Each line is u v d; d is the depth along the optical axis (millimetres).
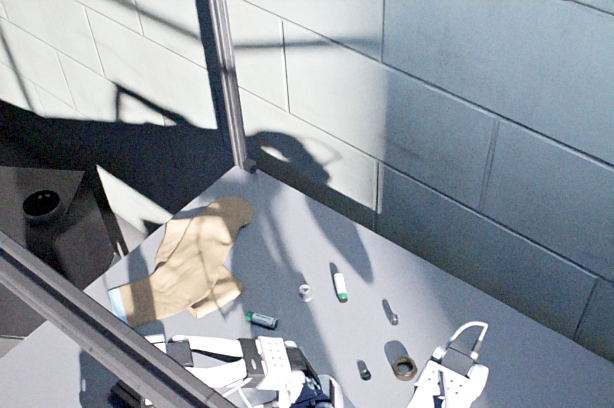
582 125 950
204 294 1172
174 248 1250
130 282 1207
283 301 1169
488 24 954
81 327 397
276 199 1322
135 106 1786
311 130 1356
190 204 1322
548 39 908
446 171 1176
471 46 994
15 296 1747
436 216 1261
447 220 1248
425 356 1091
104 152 2094
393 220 1352
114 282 1208
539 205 1084
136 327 1147
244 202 1317
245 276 1206
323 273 1204
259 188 1342
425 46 1049
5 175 1841
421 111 1133
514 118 1018
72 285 417
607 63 873
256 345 847
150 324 1149
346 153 1326
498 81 998
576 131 961
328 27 1160
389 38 1086
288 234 1264
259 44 1306
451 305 1151
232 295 1168
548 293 1187
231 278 1196
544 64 933
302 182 1484
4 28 2043
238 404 1050
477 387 776
